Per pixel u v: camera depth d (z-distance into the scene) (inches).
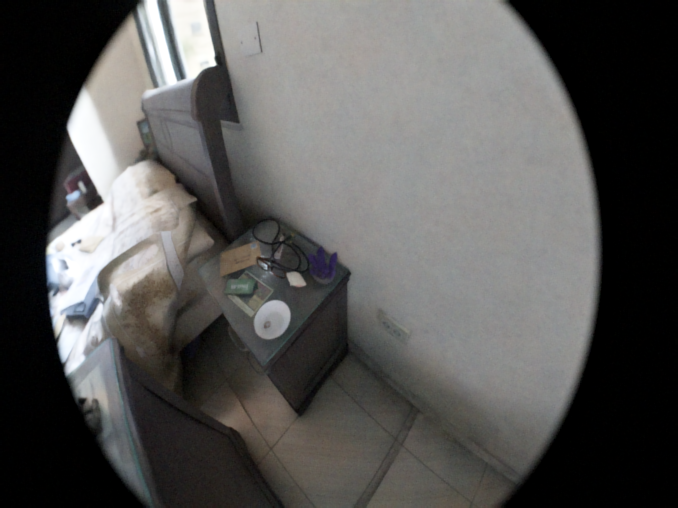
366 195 21.68
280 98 23.42
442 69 11.63
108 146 72.04
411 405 35.77
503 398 20.00
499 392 20.12
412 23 11.31
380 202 20.82
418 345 27.25
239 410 37.54
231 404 38.29
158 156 72.25
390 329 29.62
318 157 23.95
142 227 33.06
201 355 45.26
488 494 24.17
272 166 31.92
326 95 18.98
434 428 32.67
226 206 33.57
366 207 22.48
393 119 15.79
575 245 9.98
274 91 23.50
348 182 22.58
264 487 25.74
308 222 32.28
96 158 69.63
